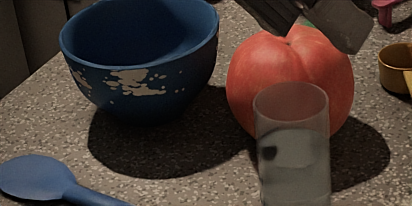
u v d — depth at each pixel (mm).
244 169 605
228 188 590
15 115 687
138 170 615
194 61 612
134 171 614
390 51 674
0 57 2030
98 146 643
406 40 723
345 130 630
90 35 678
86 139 651
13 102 702
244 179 596
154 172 611
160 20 693
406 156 599
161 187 597
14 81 2088
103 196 578
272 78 572
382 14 740
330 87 578
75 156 635
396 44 673
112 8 685
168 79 608
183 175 606
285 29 415
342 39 371
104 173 616
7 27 2031
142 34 698
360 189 576
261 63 578
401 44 673
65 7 1995
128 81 603
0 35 2016
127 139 646
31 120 679
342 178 587
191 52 606
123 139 647
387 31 737
